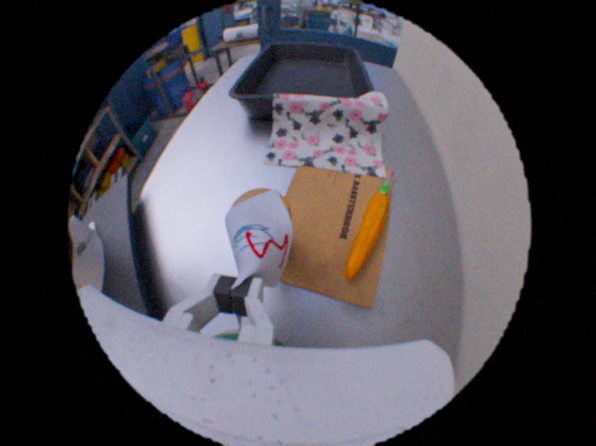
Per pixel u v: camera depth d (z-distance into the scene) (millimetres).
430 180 320
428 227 282
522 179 122
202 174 321
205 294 89
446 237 275
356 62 417
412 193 307
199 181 315
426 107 443
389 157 338
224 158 335
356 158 328
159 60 1240
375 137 339
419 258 262
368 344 217
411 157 342
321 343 219
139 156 1477
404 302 237
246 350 58
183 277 250
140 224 282
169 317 71
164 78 1402
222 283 99
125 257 211
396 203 298
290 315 234
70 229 123
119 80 891
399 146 352
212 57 2665
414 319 227
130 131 1597
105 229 228
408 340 215
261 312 83
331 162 322
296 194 298
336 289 243
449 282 245
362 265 255
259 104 333
